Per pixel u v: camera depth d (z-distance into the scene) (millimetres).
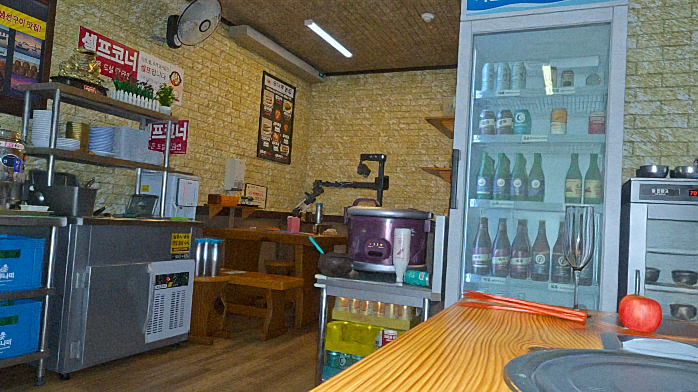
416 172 5410
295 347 3352
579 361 613
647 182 1986
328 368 2418
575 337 778
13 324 2239
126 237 2732
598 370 586
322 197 5839
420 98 5448
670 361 650
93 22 3264
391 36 4622
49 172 2626
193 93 4147
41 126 2743
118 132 3205
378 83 5658
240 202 4795
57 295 2473
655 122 2446
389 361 577
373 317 2457
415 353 620
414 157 5424
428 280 2222
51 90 2739
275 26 4563
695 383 549
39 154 2863
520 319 903
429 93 5407
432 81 5403
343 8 4075
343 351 2393
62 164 3105
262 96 5027
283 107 5415
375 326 2514
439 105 5353
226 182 4539
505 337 745
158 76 3782
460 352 639
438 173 3103
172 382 2528
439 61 5241
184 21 3843
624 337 796
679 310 2199
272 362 2979
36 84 2688
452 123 2942
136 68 3590
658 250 1999
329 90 5904
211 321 3387
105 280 2572
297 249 3933
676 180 1944
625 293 2034
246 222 4896
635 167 2467
